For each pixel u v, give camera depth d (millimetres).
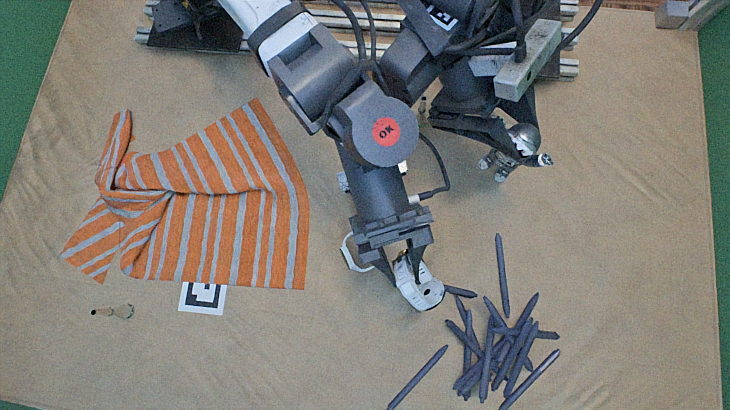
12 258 729
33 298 708
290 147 741
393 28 755
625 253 653
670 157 685
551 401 609
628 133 701
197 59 802
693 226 655
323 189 717
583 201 678
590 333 628
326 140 739
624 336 623
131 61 813
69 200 748
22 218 747
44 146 780
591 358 619
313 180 722
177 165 729
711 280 633
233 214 716
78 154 770
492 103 444
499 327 579
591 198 679
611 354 618
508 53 383
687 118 700
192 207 724
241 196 723
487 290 655
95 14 849
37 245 731
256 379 648
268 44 366
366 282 673
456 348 638
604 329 628
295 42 370
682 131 695
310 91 365
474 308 650
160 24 774
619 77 728
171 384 656
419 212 377
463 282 661
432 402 621
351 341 652
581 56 743
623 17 756
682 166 680
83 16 850
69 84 811
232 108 769
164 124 772
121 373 665
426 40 372
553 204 681
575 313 637
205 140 755
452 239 679
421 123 718
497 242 661
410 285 456
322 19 767
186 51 808
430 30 369
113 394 658
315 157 733
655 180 678
